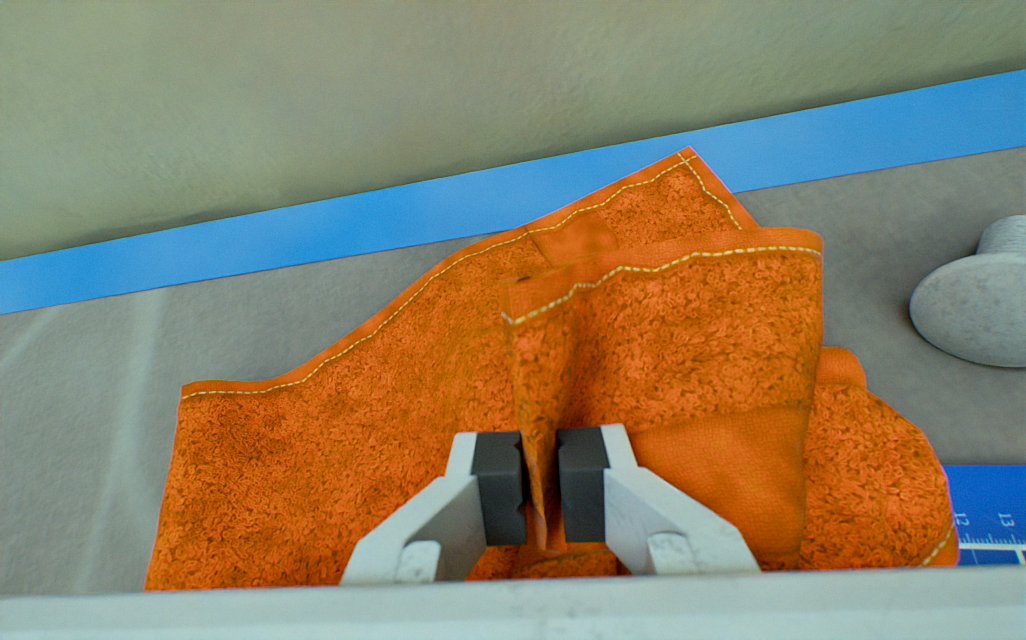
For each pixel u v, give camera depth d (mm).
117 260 242
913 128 180
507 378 127
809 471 120
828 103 219
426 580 67
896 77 209
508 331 89
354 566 70
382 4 172
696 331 116
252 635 53
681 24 183
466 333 152
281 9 172
